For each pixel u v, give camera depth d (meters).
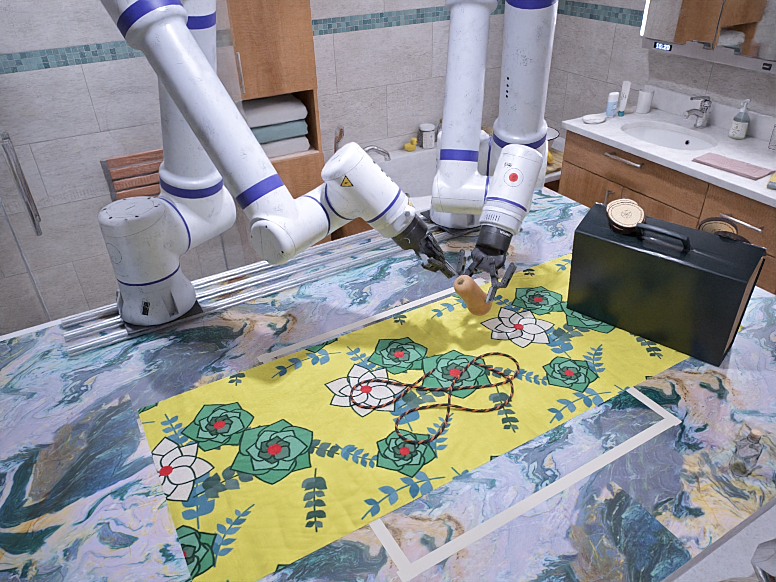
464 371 1.350
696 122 2.699
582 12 3.232
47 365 1.418
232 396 1.307
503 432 1.194
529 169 1.329
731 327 1.264
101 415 1.269
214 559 0.974
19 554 0.992
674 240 1.304
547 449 1.155
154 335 1.509
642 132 2.840
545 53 1.516
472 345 1.435
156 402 1.299
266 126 2.797
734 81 2.598
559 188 3.018
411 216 1.215
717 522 1.006
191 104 1.104
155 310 1.485
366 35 3.107
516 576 0.936
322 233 1.222
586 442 1.167
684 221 2.414
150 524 1.036
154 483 1.111
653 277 1.327
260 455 1.161
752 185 2.133
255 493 1.085
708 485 1.071
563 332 1.469
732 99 2.629
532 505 1.047
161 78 1.112
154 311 1.485
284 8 2.511
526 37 1.474
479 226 1.925
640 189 2.566
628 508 1.036
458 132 1.445
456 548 0.980
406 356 1.407
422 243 1.258
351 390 1.302
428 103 3.482
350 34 3.064
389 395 1.295
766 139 2.523
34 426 1.246
